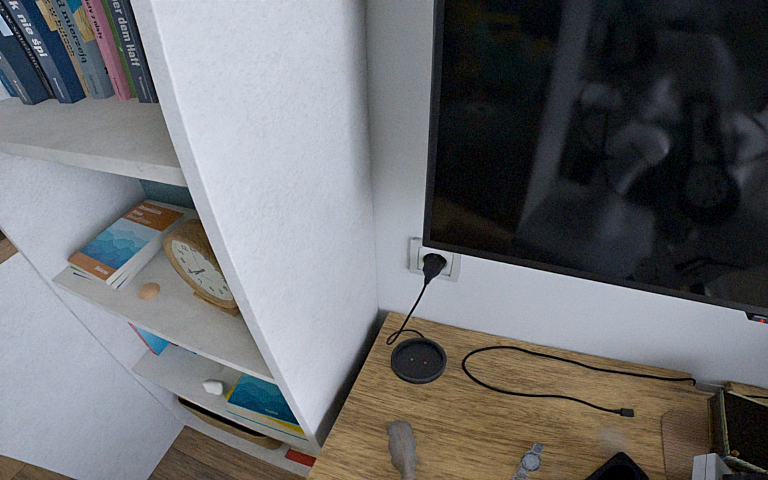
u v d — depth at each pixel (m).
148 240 0.644
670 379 0.621
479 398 0.635
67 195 0.620
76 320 0.733
